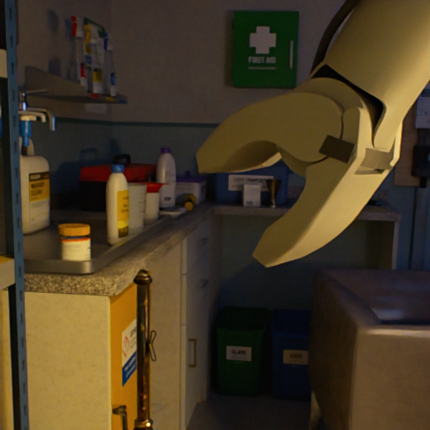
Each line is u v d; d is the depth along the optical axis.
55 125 1.939
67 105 2.459
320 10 2.837
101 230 1.836
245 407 2.672
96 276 1.271
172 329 2.163
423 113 2.788
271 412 2.630
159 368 2.193
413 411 1.562
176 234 1.838
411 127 2.855
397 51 0.352
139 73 2.985
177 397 2.203
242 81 2.804
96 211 2.080
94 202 2.204
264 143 0.417
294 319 3.054
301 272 3.050
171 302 2.147
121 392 1.499
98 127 2.839
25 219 1.714
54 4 2.293
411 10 0.343
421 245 2.918
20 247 1.205
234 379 2.769
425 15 0.343
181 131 3.007
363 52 0.359
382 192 2.925
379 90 0.363
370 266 3.004
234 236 3.061
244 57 2.786
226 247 3.075
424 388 1.553
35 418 1.324
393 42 0.351
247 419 2.559
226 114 2.967
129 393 1.573
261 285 3.086
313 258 3.031
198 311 2.422
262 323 3.077
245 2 2.871
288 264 3.051
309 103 0.372
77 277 1.260
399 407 1.560
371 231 2.976
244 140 0.401
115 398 1.451
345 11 0.369
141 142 3.040
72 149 2.531
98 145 2.849
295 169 0.396
